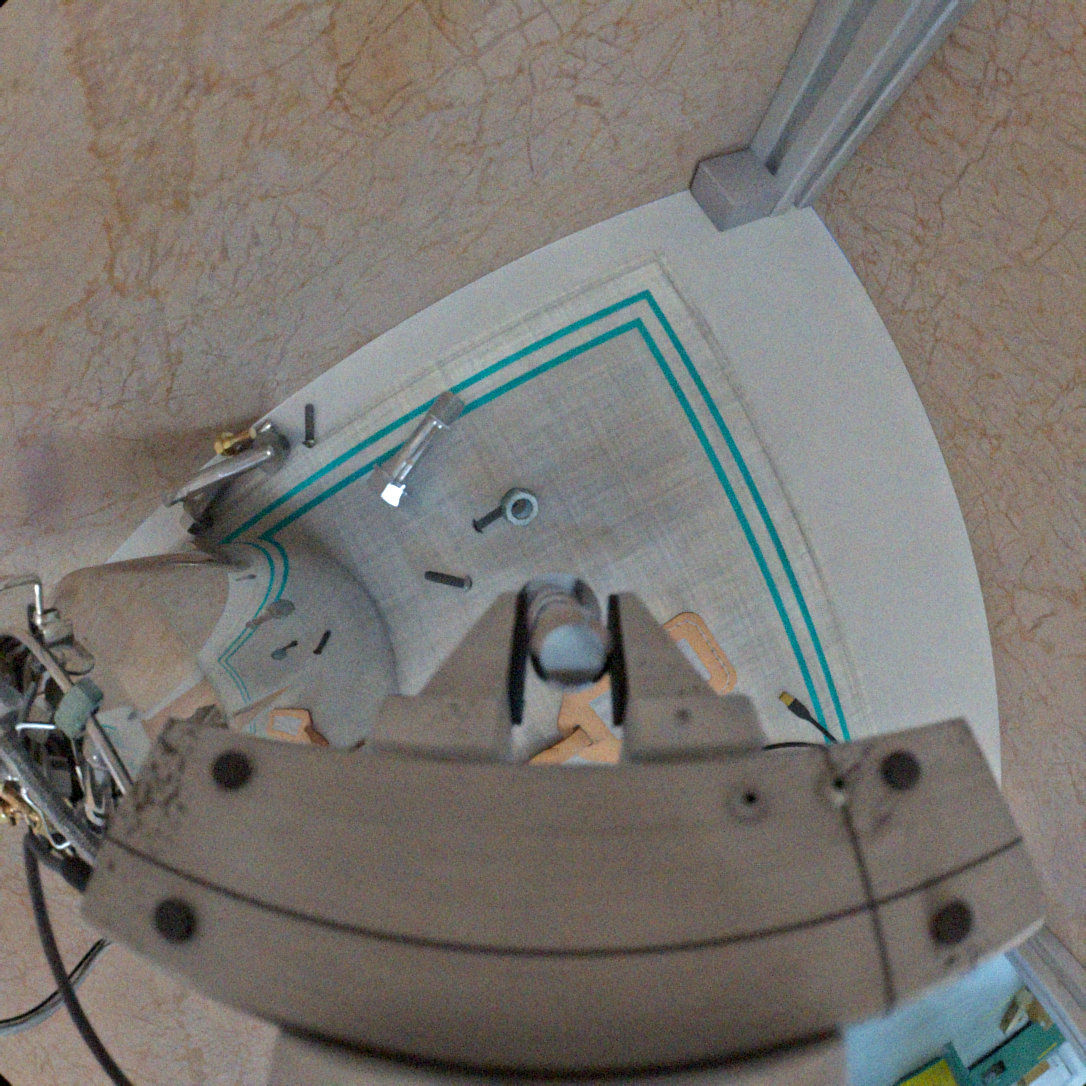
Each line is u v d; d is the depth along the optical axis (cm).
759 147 21.2
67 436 15.6
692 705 7.6
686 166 22.8
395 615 29.2
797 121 17.6
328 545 29.1
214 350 19.1
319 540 29.1
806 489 27.1
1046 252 10.5
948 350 21.0
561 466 27.8
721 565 27.7
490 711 7.7
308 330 22.8
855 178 19.7
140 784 5.1
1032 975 14.0
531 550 28.3
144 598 13.9
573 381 27.4
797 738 28.3
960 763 5.1
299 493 29.0
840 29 9.7
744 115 18.5
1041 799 21.3
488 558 28.5
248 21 5.4
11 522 16.3
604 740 28.6
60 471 17.2
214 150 9.1
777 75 14.9
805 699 28.1
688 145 20.5
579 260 26.8
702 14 10.3
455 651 9.3
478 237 22.7
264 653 17.6
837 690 27.9
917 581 27.0
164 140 7.4
